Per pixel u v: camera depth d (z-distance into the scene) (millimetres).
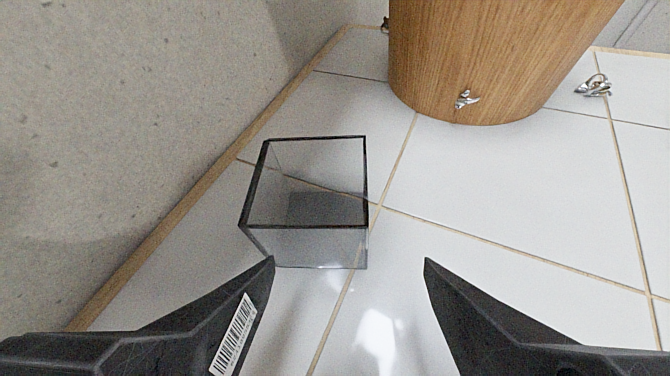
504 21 194
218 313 78
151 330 68
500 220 214
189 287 208
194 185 279
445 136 280
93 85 179
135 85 203
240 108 316
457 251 203
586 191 222
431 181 246
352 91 349
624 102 282
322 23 430
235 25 273
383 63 384
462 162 256
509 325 68
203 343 71
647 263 182
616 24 851
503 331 66
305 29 391
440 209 227
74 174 183
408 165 261
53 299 193
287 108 341
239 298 89
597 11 188
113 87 190
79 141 181
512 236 205
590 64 331
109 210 212
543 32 196
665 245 188
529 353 58
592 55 342
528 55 212
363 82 359
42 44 150
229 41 272
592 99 291
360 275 200
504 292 181
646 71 311
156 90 219
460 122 286
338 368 165
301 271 207
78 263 202
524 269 189
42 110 159
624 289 174
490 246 202
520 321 70
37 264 178
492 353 70
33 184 165
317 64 407
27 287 176
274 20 324
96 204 202
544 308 173
